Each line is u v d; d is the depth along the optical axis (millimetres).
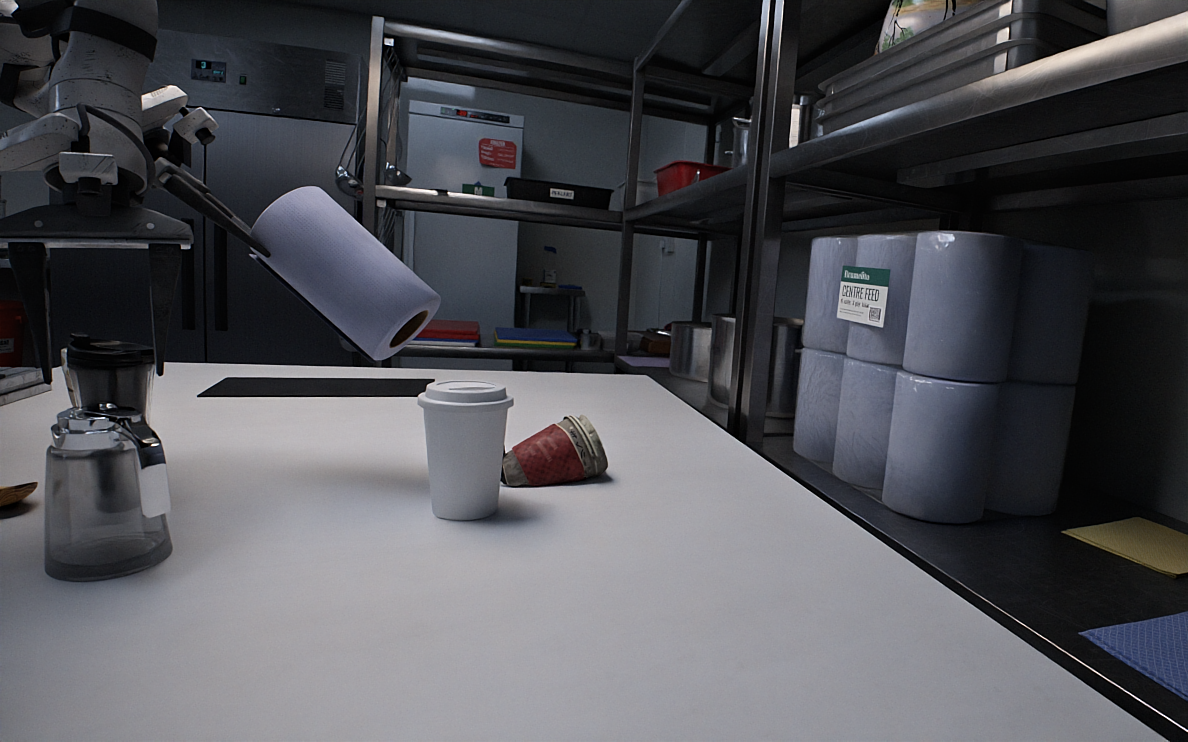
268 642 412
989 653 495
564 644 457
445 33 2088
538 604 509
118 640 386
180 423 894
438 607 487
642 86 2303
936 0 941
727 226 2561
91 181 441
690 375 1976
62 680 338
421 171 3356
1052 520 933
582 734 366
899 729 397
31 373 942
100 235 479
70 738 297
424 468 815
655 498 789
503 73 2535
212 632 413
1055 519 938
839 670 457
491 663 424
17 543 484
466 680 403
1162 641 589
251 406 1037
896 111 818
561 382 1553
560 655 443
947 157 1059
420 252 3422
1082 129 812
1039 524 910
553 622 485
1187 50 467
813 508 805
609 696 404
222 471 721
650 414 1277
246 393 1111
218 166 2826
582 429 816
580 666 433
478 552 591
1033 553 797
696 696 413
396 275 696
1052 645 578
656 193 2575
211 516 596
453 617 475
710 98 2704
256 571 504
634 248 4560
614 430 1118
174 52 2675
